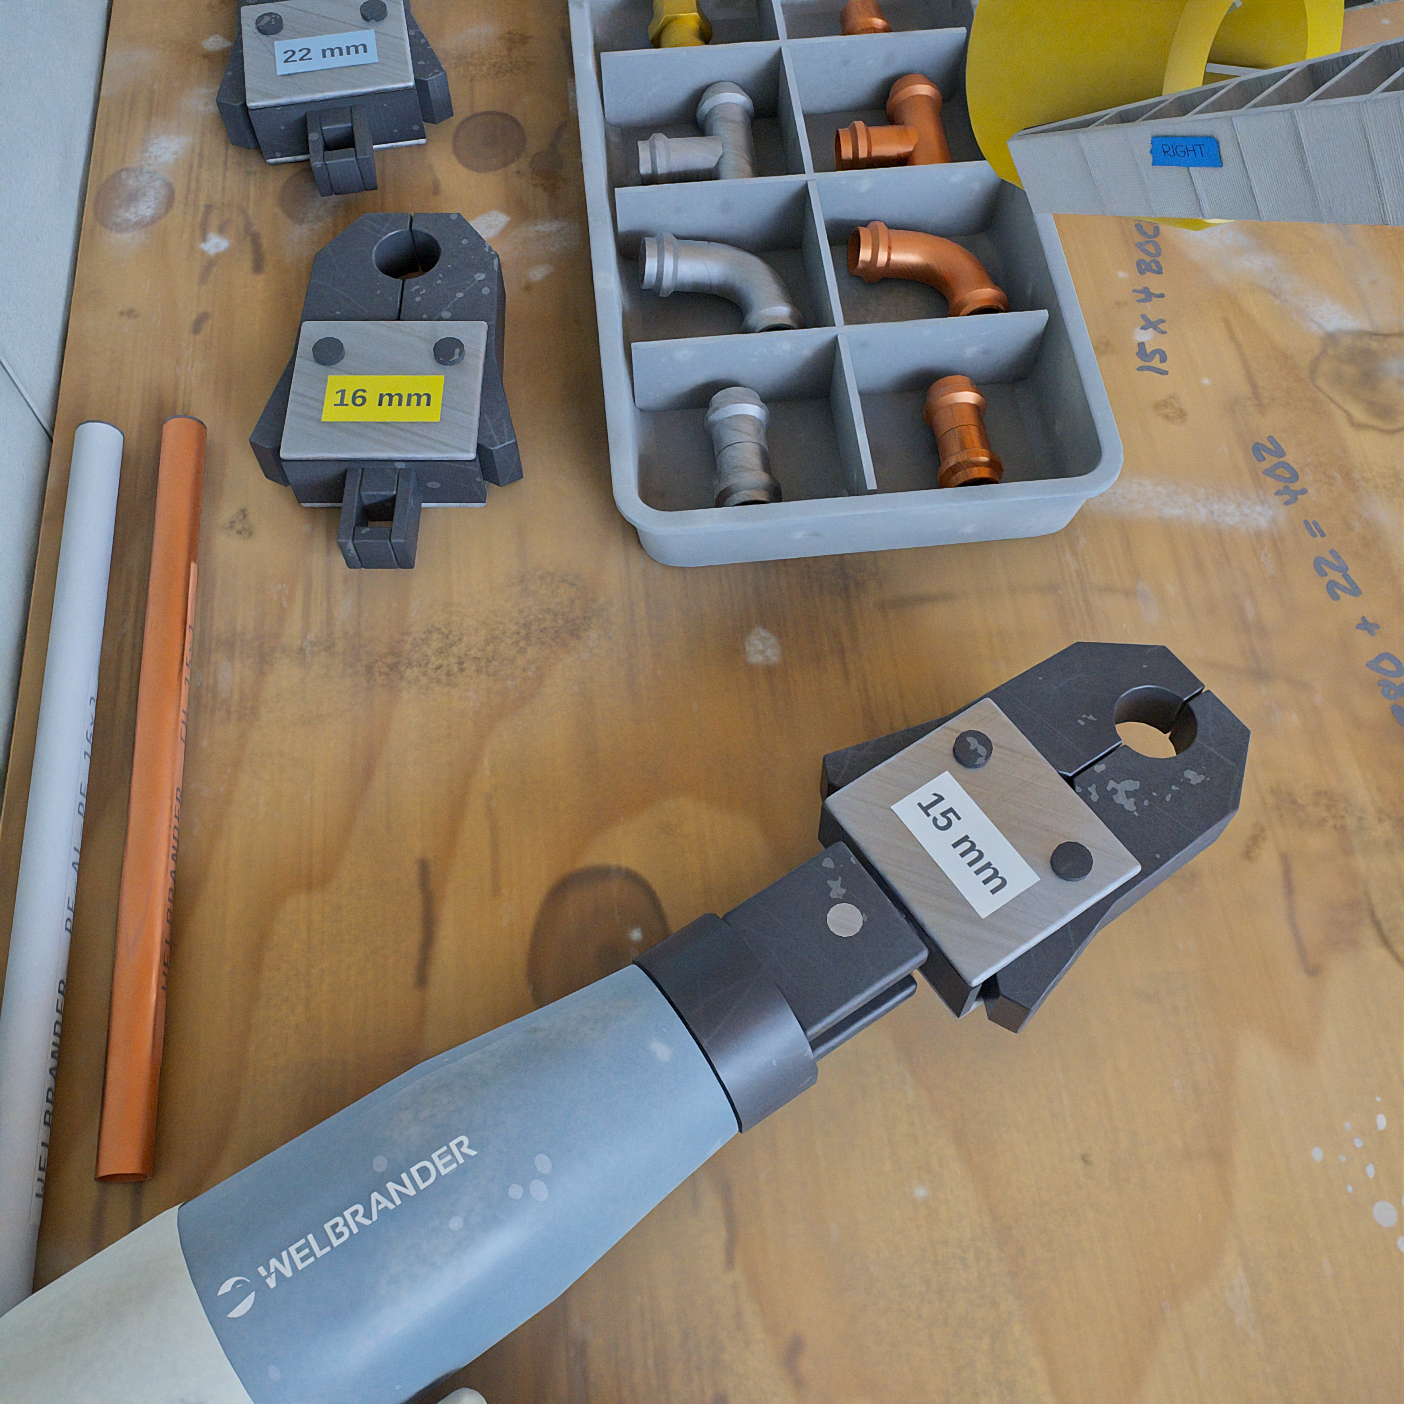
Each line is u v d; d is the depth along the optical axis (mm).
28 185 520
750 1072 351
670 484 496
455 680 463
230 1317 309
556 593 479
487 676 464
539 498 497
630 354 518
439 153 577
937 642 470
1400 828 439
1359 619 474
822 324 515
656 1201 352
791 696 460
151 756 434
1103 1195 388
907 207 536
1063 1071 404
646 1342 371
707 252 519
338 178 549
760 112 580
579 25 554
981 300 505
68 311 548
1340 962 419
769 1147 394
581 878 431
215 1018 411
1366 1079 403
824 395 513
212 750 451
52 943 408
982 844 383
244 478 501
